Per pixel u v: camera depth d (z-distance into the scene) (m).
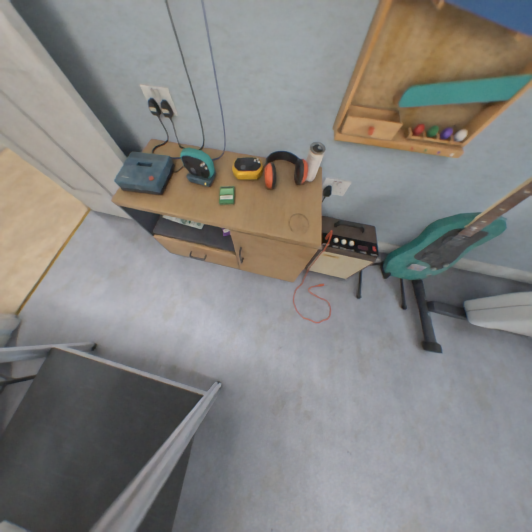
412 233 0.958
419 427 0.803
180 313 1.016
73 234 1.241
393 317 0.999
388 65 0.436
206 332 0.973
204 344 0.949
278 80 0.525
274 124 0.637
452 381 0.873
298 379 0.881
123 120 0.775
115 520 0.241
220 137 0.734
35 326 0.992
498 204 0.536
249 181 0.677
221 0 0.420
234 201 0.636
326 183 0.797
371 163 0.676
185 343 0.951
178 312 1.018
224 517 0.695
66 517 0.544
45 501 0.559
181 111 0.678
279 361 0.914
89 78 0.653
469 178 0.637
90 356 0.757
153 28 0.492
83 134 0.683
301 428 0.804
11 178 1.472
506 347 0.933
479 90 0.406
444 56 0.404
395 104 0.471
